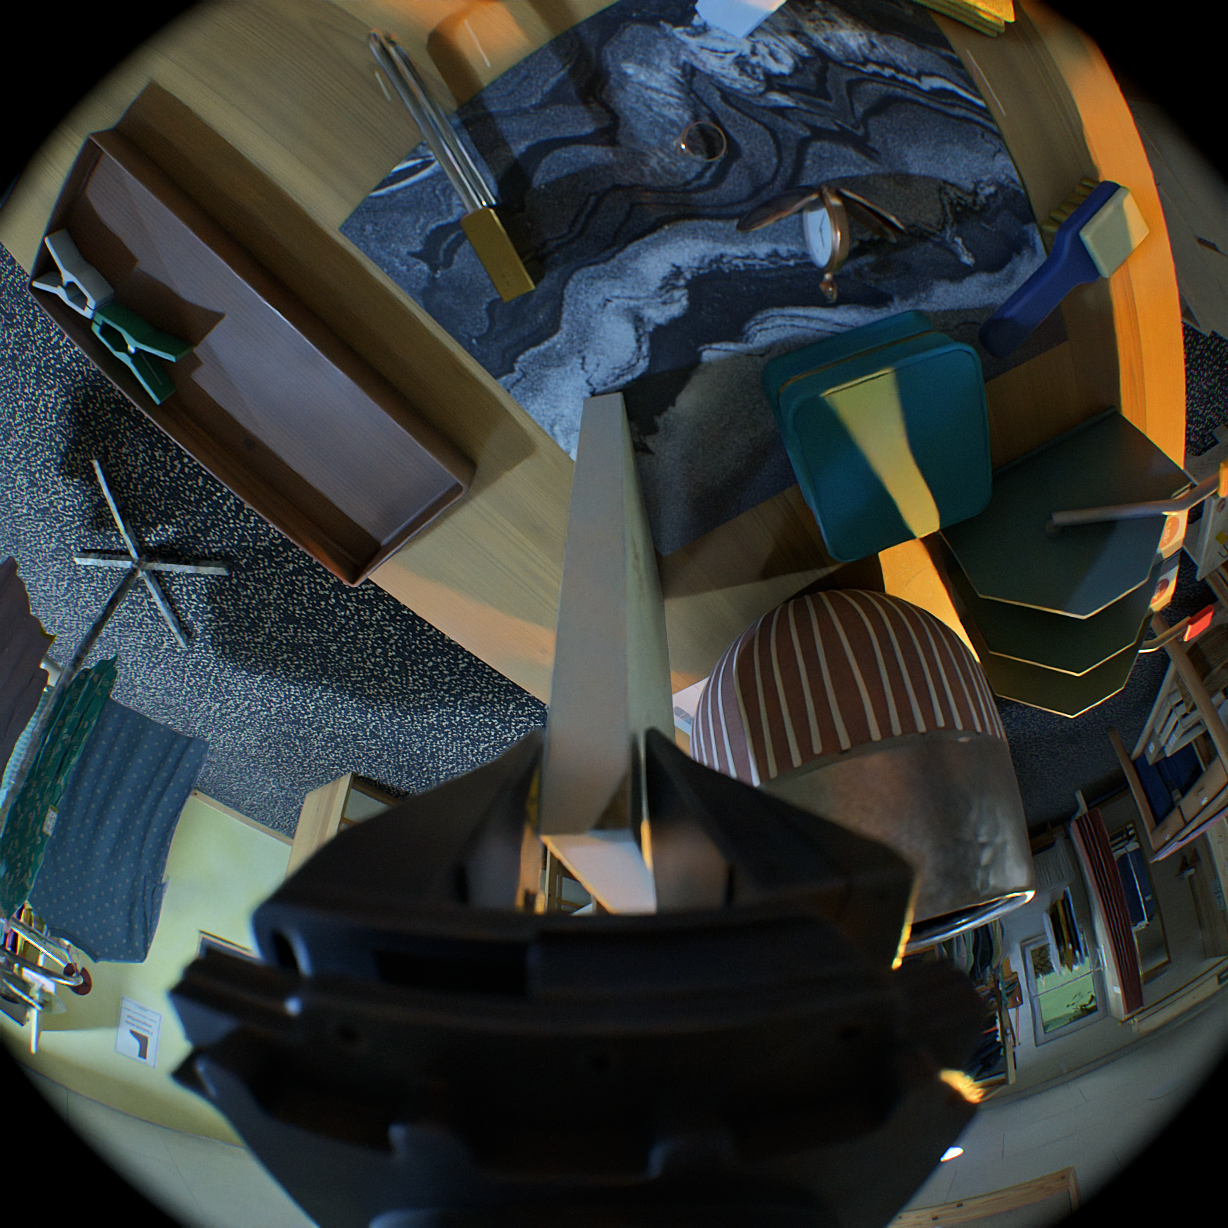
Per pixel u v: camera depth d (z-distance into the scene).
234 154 0.132
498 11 0.106
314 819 2.274
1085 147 0.110
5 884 0.419
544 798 0.107
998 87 0.105
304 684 1.769
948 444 0.206
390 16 0.098
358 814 2.189
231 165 0.136
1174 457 0.236
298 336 0.209
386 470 0.270
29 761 0.729
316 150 0.144
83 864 0.715
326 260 0.186
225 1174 0.999
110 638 1.594
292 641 1.593
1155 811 1.811
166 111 0.096
